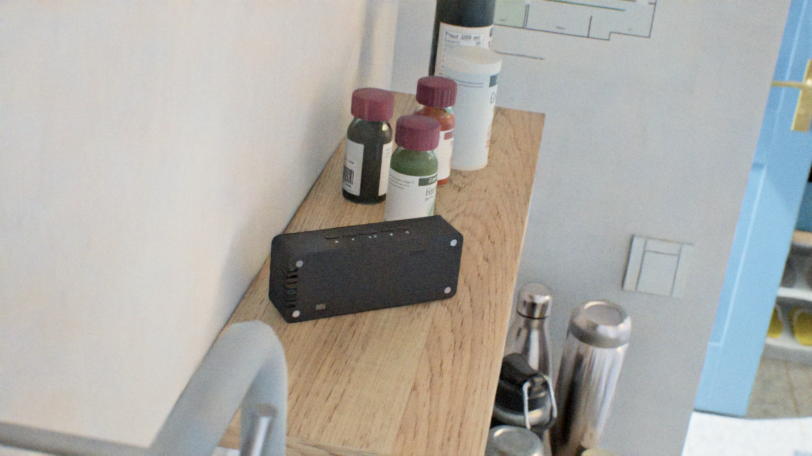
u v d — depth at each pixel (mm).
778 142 3139
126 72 618
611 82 1530
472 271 1022
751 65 1493
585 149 1574
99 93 586
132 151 646
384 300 942
